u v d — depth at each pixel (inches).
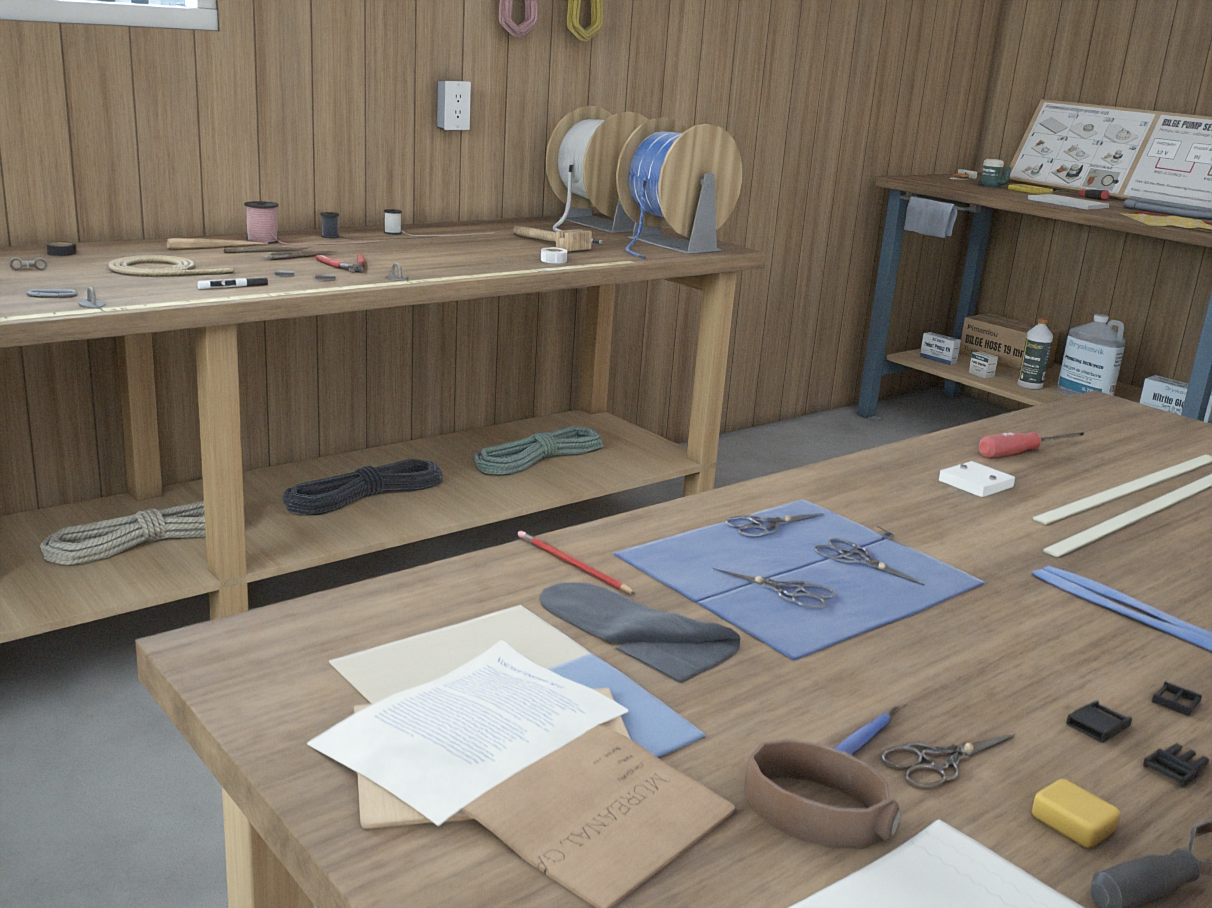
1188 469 64.22
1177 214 144.48
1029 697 40.72
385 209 119.46
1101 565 51.68
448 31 117.75
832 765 34.78
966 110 175.05
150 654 39.48
